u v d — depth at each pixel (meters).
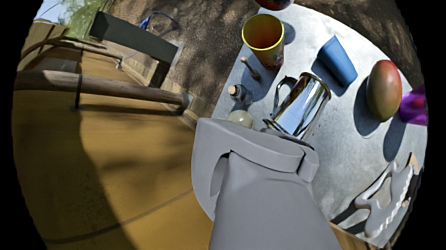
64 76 0.399
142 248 0.253
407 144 0.099
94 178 0.346
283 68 0.310
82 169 0.333
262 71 0.337
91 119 0.598
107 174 0.404
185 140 1.037
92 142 0.477
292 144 0.098
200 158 0.127
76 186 0.261
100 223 0.234
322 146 0.264
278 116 0.240
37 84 0.218
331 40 0.196
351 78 0.190
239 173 0.075
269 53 0.226
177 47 1.529
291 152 0.079
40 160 0.170
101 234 0.207
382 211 0.085
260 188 0.060
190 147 0.974
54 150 0.267
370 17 0.468
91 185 0.314
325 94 0.205
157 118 1.135
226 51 1.231
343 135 0.236
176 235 0.353
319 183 0.261
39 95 0.319
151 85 1.806
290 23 0.291
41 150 0.197
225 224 0.050
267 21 0.227
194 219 0.449
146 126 0.919
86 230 0.179
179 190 0.557
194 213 0.477
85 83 0.538
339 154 0.240
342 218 0.213
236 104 0.372
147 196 0.438
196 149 0.141
